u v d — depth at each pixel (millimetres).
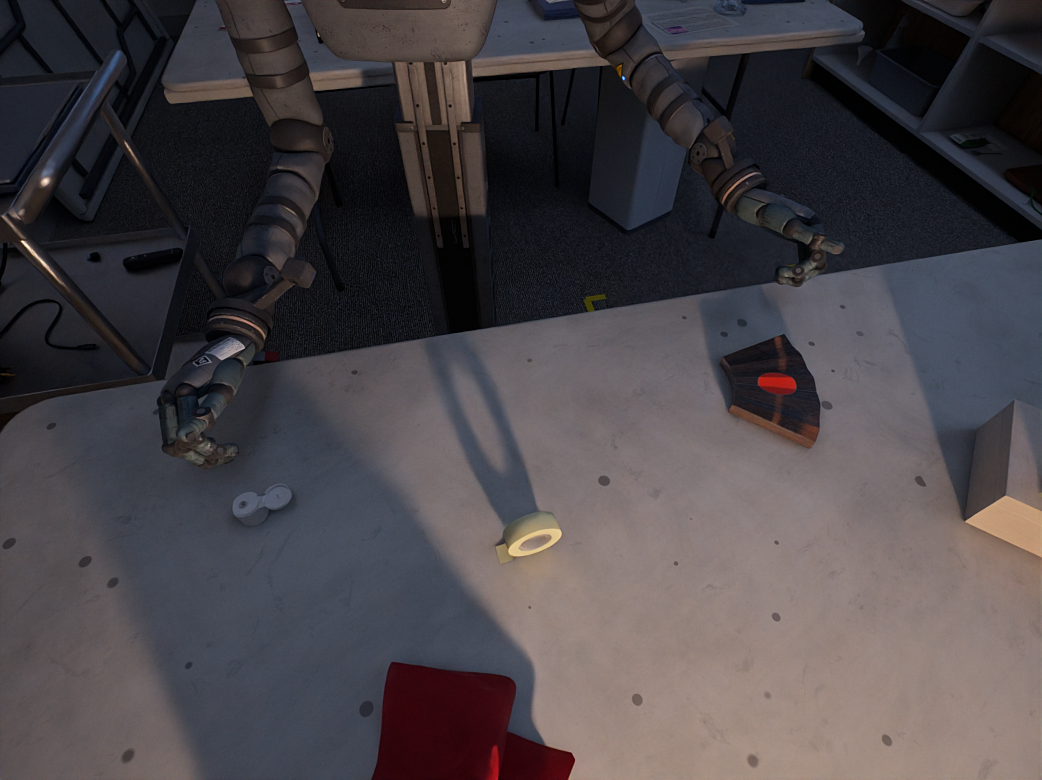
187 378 507
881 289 783
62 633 483
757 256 1992
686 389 664
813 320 741
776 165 2392
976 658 478
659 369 684
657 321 737
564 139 2516
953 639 488
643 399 654
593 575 520
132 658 471
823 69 2865
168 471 586
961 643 486
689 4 1529
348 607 500
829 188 2282
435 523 552
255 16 599
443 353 696
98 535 540
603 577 519
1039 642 487
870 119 2630
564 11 1433
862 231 2095
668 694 458
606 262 1962
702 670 470
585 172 2339
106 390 654
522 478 585
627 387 665
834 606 505
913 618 499
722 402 652
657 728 443
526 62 1312
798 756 432
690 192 2251
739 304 760
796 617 498
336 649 477
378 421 629
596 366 685
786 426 612
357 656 474
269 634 484
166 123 2570
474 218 978
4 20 1926
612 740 437
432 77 784
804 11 1504
